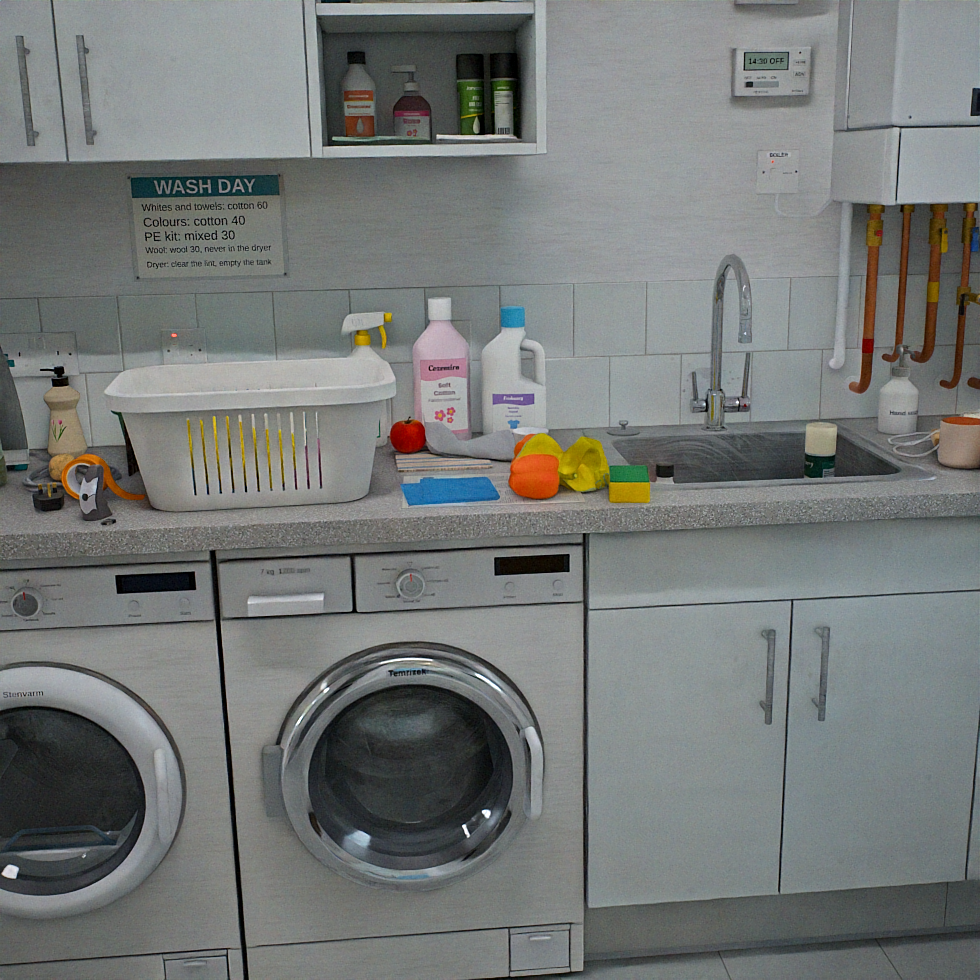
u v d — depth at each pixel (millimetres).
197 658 2011
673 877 2189
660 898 2197
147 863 2044
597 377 2535
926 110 2176
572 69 2388
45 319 2399
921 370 2600
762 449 2488
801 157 2473
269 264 2419
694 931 2297
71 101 2014
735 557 2048
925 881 2242
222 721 2044
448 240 2446
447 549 2014
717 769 2144
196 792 2070
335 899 2145
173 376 2173
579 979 2235
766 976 2234
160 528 1900
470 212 2436
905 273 2469
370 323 2369
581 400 2544
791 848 2198
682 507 1975
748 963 2271
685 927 2293
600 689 2084
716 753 2136
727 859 2191
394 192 2413
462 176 2418
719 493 2040
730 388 2569
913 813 2204
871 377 2593
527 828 2147
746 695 2114
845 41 2377
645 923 2282
